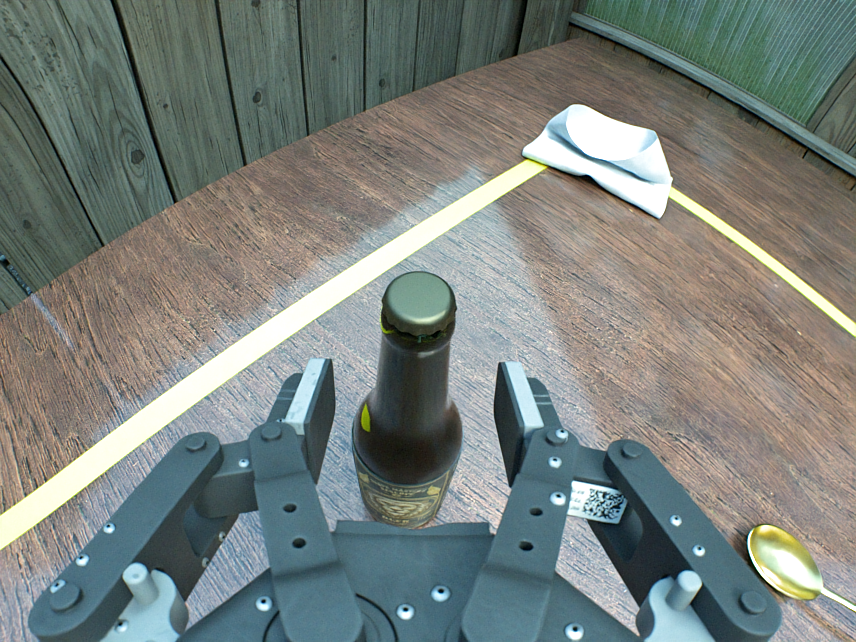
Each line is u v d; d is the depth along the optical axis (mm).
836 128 785
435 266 485
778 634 284
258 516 324
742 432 395
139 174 643
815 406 417
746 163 706
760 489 360
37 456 321
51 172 519
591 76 826
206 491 104
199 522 107
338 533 88
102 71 496
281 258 476
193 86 624
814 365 451
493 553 77
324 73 805
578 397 407
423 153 605
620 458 108
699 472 369
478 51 1095
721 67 905
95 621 62
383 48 869
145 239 479
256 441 109
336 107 884
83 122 518
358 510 335
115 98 535
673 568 82
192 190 746
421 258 490
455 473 359
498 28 1089
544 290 478
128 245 472
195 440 105
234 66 656
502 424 145
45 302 416
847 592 304
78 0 425
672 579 82
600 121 650
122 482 322
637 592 94
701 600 73
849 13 683
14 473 309
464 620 63
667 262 523
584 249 521
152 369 386
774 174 702
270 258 475
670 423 397
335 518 330
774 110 864
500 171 595
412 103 686
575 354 434
